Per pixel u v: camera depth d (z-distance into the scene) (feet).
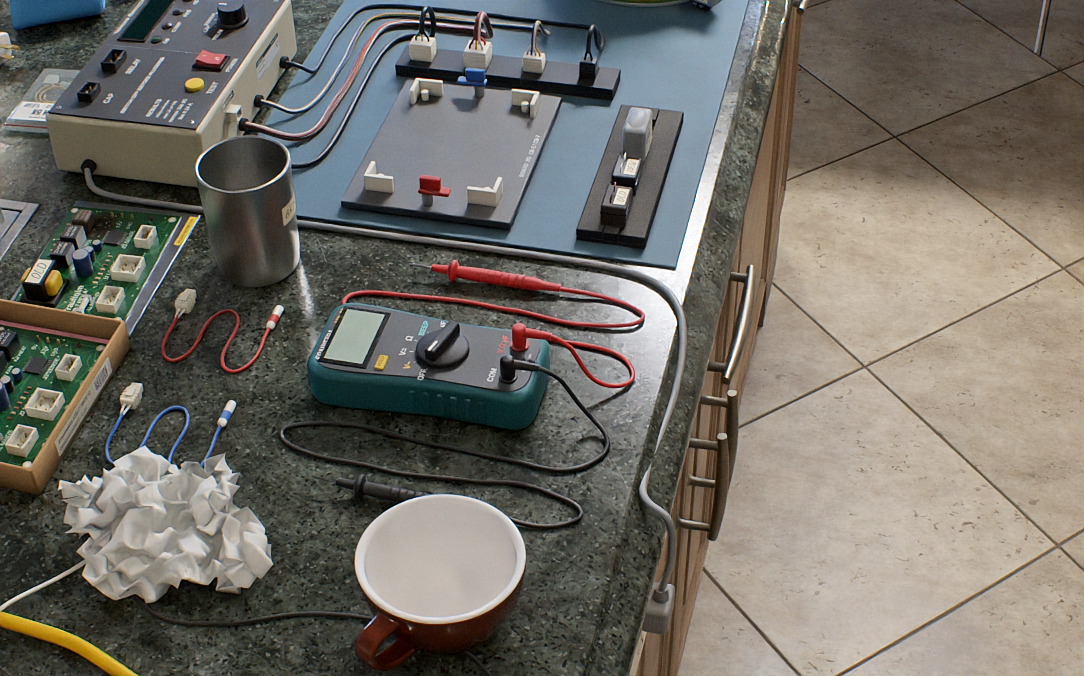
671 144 4.956
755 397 8.372
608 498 3.984
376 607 3.487
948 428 8.173
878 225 9.378
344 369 4.146
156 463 3.948
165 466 4.012
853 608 7.350
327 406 4.235
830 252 9.207
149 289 4.580
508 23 5.529
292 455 4.109
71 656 3.643
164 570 3.711
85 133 4.847
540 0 5.667
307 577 3.817
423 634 3.471
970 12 11.107
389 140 5.011
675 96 5.217
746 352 7.866
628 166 4.759
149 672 3.611
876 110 10.227
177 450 4.126
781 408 8.318
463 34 5.514
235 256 4.492
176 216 4.810
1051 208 9.475
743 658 7.164
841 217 9.437
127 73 4.981
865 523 7.726
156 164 4.867
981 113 10.199
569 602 3.750
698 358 4.411
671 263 4.612
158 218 4.806
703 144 5.024
